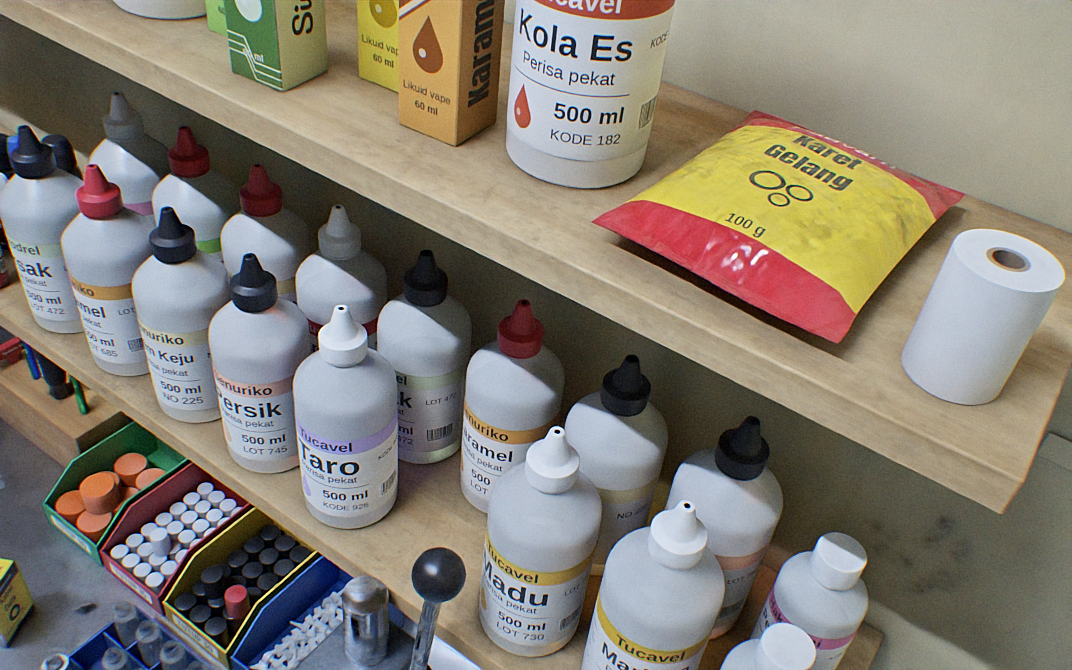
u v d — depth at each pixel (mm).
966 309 348
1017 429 363
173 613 1063
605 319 706
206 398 776
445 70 464
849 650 685
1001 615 629
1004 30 453
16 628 1056
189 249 709
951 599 647
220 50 549
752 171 433
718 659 669
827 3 496
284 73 510
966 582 632
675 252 409
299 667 710
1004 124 475
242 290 666
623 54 422
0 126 1125
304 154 491
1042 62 451
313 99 513
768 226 404
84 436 1174
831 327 380
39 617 1080
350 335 634
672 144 513
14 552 1142
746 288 397
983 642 649
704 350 399
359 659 709
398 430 758
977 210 489
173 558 1126
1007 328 345
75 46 569
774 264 395
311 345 770
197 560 1082
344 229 723
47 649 1051
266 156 853
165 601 1067
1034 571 596
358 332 642
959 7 460
